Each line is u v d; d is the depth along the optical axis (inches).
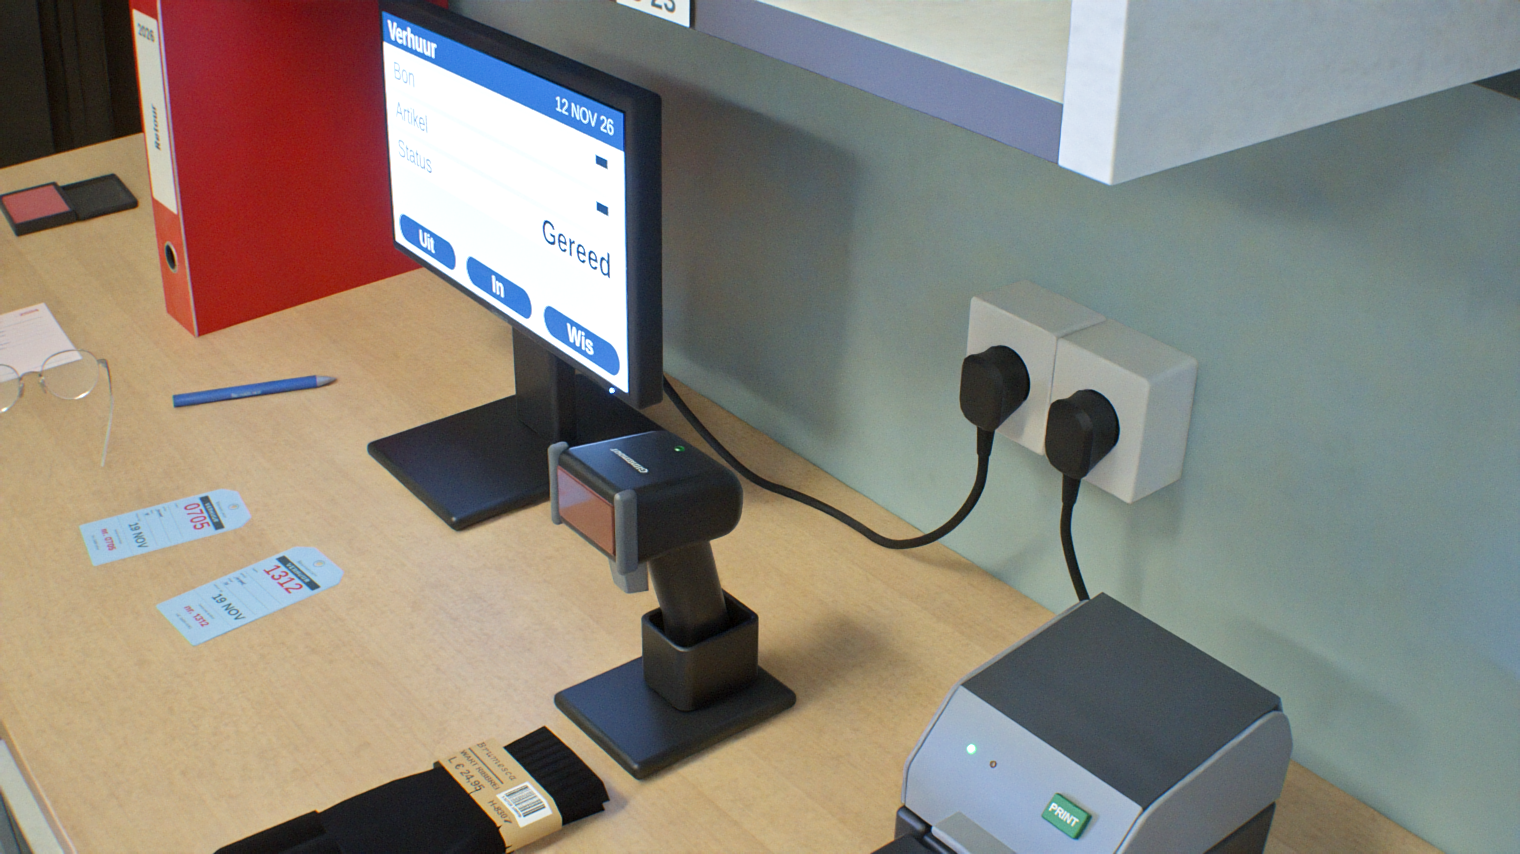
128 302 58.71
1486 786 33.54
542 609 42.66
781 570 44.62
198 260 55.09
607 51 52.09
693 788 36.72
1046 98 17.84
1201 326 36.60
